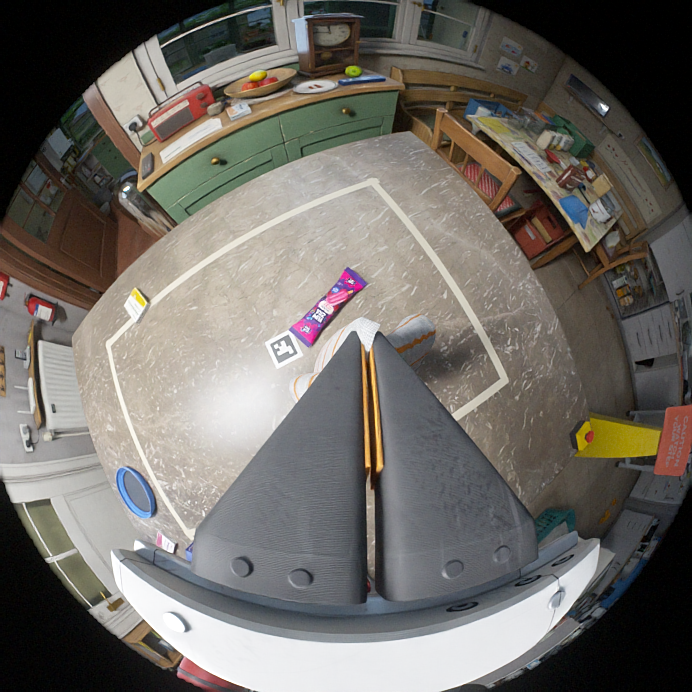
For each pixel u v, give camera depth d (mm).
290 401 557
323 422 65
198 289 590
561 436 545
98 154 877
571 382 567
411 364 161
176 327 576
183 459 530
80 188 982
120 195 745
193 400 552
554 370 572
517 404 559
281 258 601
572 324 1355
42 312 547
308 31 251
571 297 1384
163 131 446
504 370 571
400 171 648
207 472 528
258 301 586
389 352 88
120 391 548
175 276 595
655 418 832
